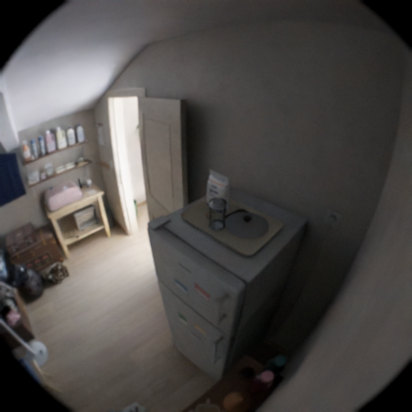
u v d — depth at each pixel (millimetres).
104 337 1769
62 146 2367
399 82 558
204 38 1115
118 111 2370
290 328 1548
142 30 996
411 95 343
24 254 2057
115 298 2226
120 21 745
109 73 1738
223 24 970
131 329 1911
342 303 559
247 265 836
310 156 1012
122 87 1939
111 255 2826
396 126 653
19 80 957
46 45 725
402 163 394
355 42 611
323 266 1168
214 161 1471
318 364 311
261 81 1021
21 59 745
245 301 830
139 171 3668
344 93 767
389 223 365
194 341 1280
